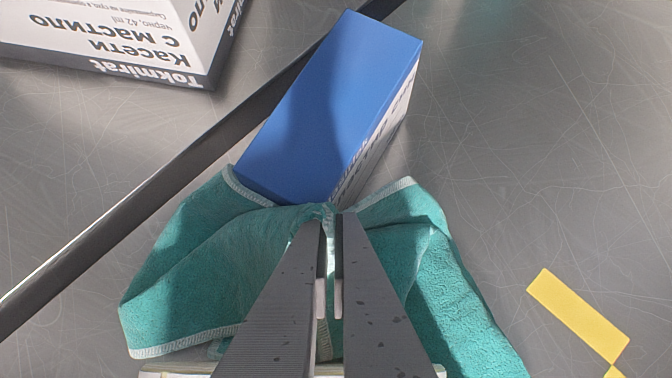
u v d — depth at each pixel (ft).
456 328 0.639
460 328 0.638
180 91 0.861
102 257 0.743
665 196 0.771
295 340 0.225
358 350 0.218
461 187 0.782
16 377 0.675
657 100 0.843
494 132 0.821
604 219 0.757
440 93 0.853
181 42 0.723
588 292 0.713
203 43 0.767
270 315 0.246
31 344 0.693
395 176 0.791
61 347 0.691
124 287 0.724
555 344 0.685
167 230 0.718
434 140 0.816
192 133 0.827
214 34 0.804
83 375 0.676
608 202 0.769
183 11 0.679
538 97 0.848
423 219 0.709
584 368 0.672
